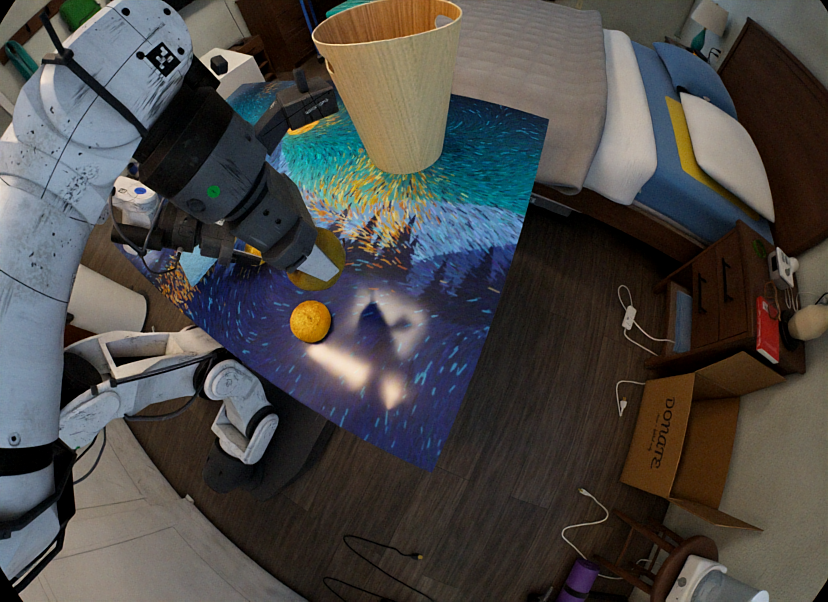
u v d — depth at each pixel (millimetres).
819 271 373
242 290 513
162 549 571
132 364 345
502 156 576
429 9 377
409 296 477
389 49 297
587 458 916
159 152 120
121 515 554
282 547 870
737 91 776
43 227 54
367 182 578
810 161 372
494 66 870
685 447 824
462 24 1072
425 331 454
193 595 484
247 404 718
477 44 965
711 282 703
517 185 544
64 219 65
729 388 649
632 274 1169
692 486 681
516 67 868
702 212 712
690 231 823
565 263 1220
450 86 426
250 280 519
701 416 808
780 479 331
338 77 362
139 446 1019
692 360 747
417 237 517
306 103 173
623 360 1036
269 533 893
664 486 612
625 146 746
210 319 497
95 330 994
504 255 489
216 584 594
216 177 155
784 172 521
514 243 496
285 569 829
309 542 880
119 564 377
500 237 503
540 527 840
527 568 779
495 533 854
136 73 73
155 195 344
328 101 181
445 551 844
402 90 369
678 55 868
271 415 805
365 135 488
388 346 450
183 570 554
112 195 277
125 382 310
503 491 914
